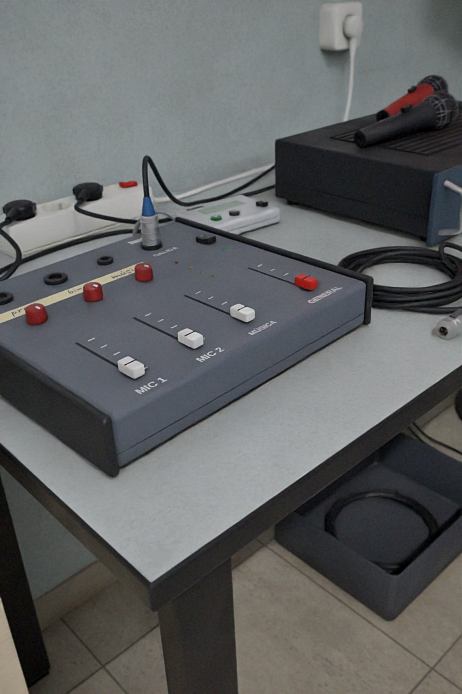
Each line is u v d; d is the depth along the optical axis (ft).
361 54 4.392
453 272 2.509
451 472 4.841
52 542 3.982
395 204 2.860
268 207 3.087
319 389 1.916
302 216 3.201
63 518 1.569
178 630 1.747
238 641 4.017
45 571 4.022
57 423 1.698
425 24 4.743
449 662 3.848
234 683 2.036
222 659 1.940
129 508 1.525
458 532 4.342
